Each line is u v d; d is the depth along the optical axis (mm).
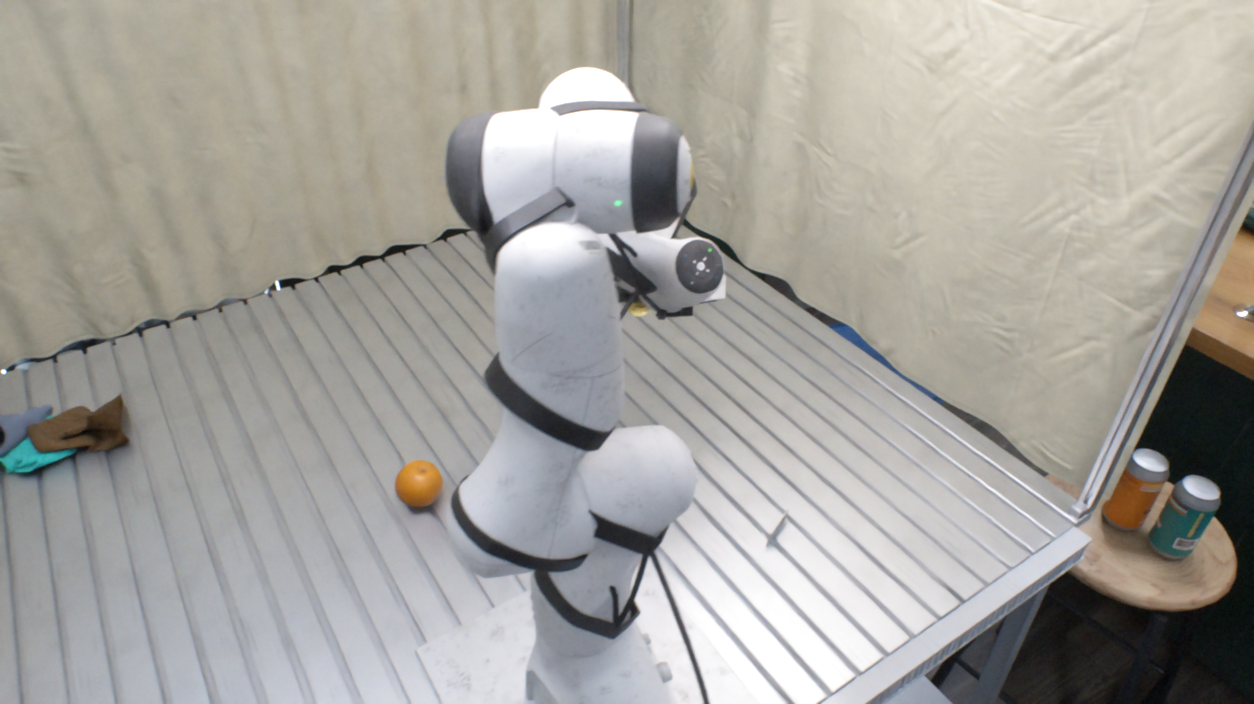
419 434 1457
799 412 1474
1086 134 1130
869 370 1564
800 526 1275
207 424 1482
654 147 703
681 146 723
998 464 1372
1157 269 1106
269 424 1463
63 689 1076
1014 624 1463
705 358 1596
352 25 1638
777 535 1260
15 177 1460
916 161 1381
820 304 1707
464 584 1196
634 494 827
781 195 1708
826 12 1447
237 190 1659
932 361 1485
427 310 1731
